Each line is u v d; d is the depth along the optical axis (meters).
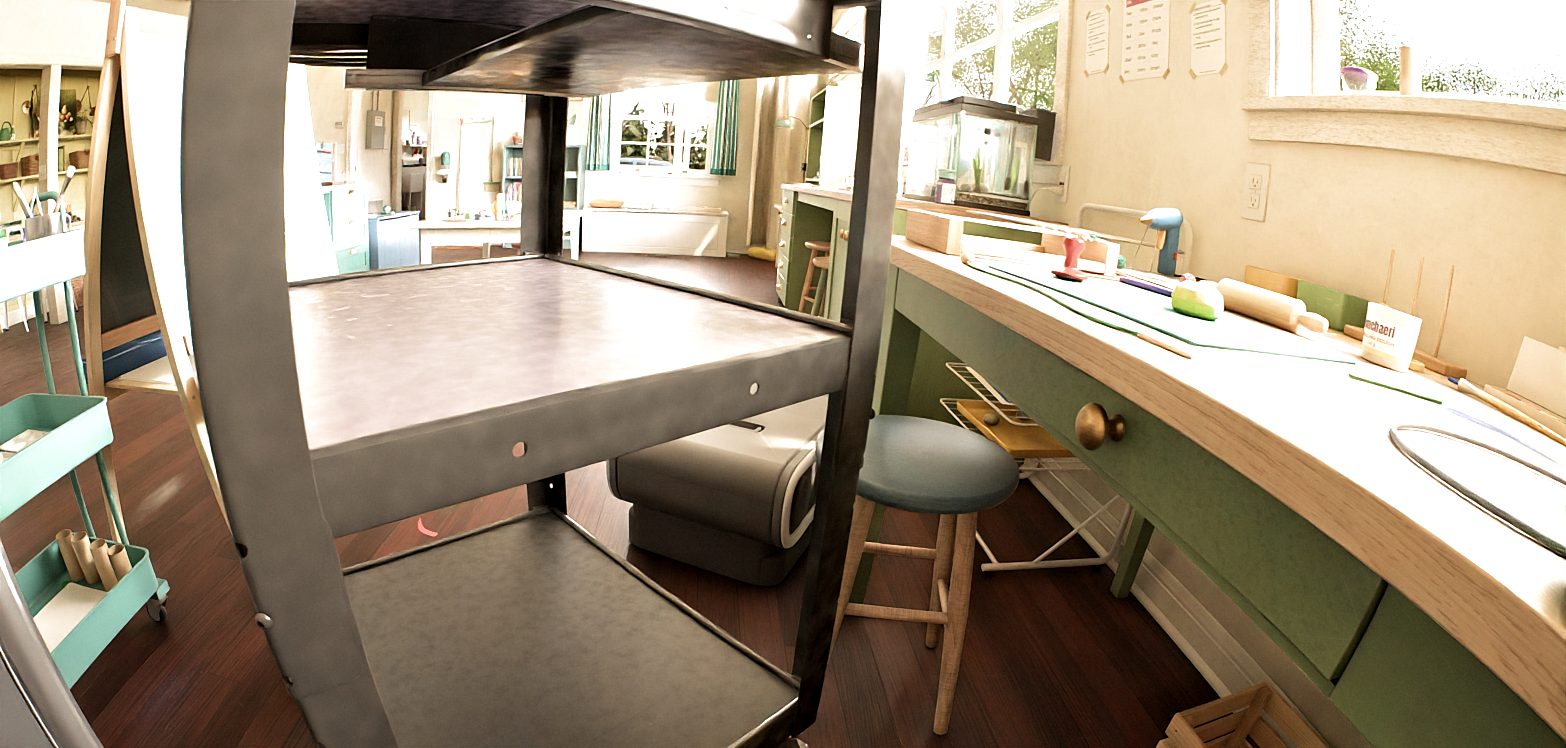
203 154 0.205
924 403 1.924
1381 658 0.179
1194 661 1.074
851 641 1.191
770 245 6.491
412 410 0.378
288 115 1.211
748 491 1.252
